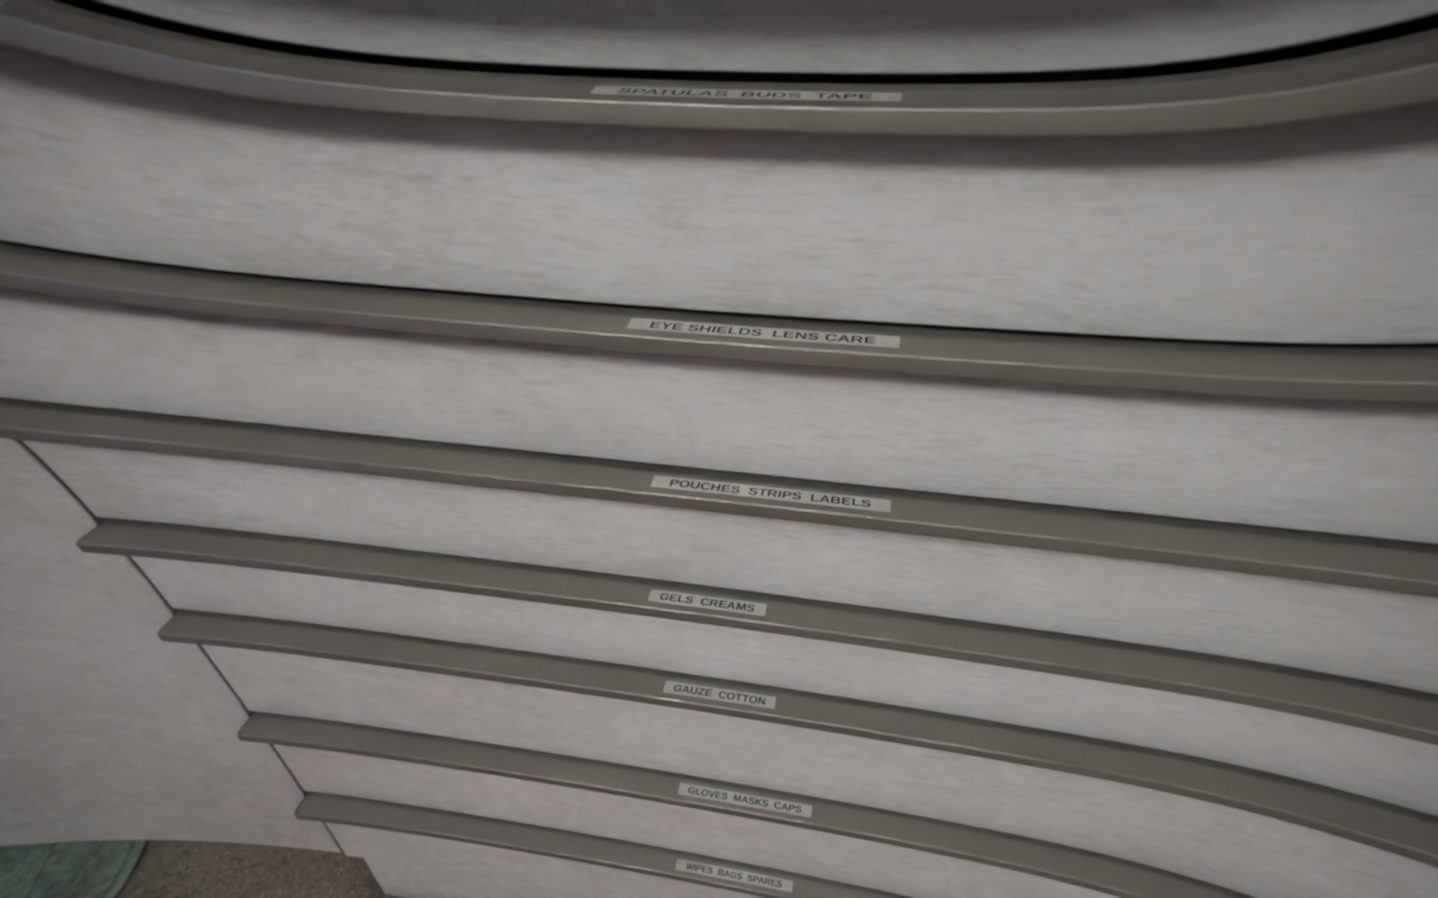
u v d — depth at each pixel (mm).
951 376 328
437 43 290
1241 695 394
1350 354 294
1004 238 287
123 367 417
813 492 377
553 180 305
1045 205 277
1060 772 498
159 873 945
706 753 568
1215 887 541
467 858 775
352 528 472
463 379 380
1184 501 348
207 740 695
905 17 257
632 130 287
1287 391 287
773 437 367
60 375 429
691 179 294
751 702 494
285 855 944
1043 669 410
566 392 373
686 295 326
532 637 513
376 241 338
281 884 920
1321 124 253
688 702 496
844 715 486
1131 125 242
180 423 434
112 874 948
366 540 477
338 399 404
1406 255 273
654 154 291
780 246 305
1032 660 409
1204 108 237
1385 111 251
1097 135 245
